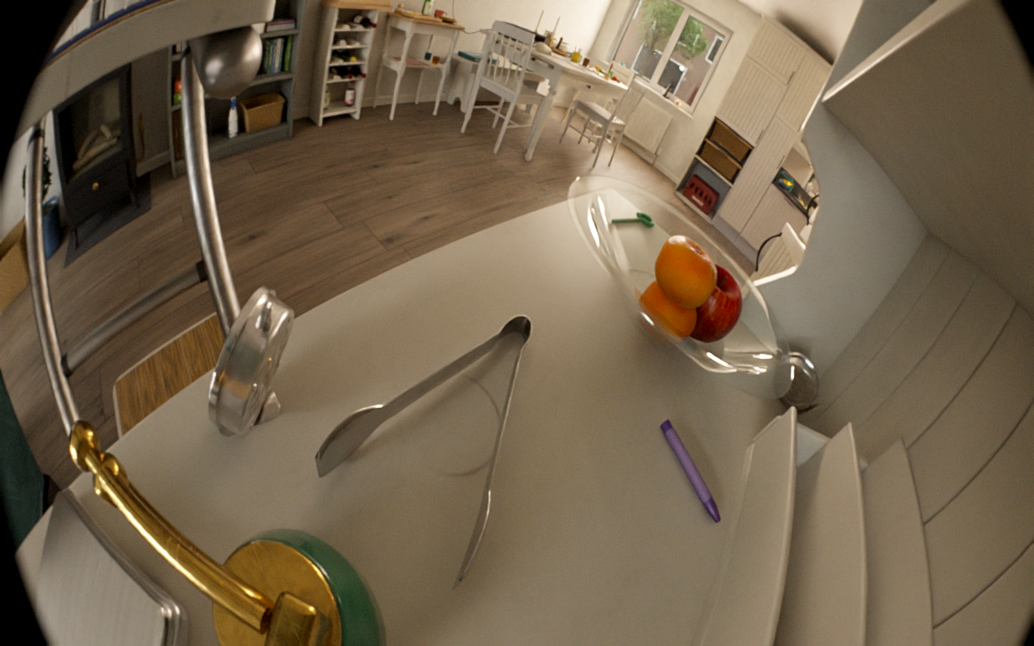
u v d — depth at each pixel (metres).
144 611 0.057
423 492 0.187
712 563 0.225
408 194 1.796
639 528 0.225
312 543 0.110
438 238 1.654
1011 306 0.083
